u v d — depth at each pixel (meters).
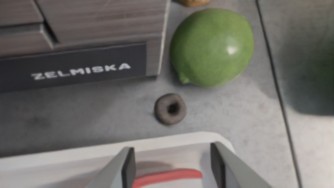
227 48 0.259
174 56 0.275
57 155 0.265
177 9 0.329
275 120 0.308
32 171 0.271
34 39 0.187
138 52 0.233
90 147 0.269
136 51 0.231
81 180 0.282
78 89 0.302
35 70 0.236
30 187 0.278
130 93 0.305
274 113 0.310
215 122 0.304
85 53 0.221
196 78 0.273
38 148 0.287
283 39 0.330
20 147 0.286
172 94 0.293
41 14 0.174
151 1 0.175
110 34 0.205
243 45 0.265
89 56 0.227
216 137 0.278
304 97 0.316
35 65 0.227
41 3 0.162
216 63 0.261
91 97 0.301
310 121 0.311
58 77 0.256
